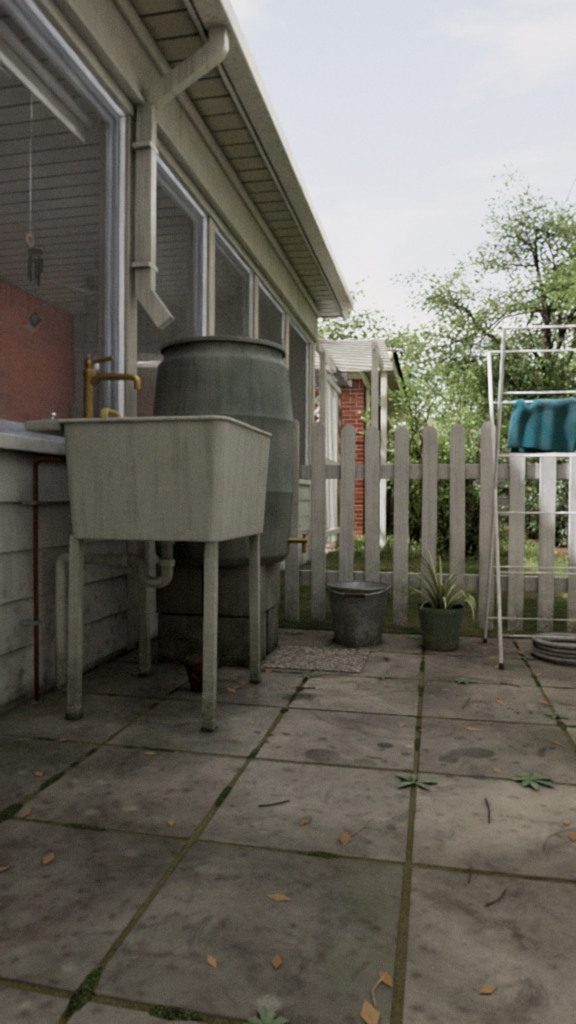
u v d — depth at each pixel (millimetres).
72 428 1916
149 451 1873
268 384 2589
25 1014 825
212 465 1839
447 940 975
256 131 3543
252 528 2191
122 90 2708
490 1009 839
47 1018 819
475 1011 835
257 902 1068
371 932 993
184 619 2625
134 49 2739
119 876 1140
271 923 1014
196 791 1480
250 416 2528
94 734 1834
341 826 1323
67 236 2421
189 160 3378
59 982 881
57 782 1519
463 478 3166
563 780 1542
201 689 2235
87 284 2568
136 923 1012
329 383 8158
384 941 972
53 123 2316
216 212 3892
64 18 2270
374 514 3257
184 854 1218
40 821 1337
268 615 2785
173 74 2776
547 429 2851
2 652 2011
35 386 2241
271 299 5436
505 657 2761
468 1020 821
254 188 4294
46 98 2270
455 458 3172
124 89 2701
